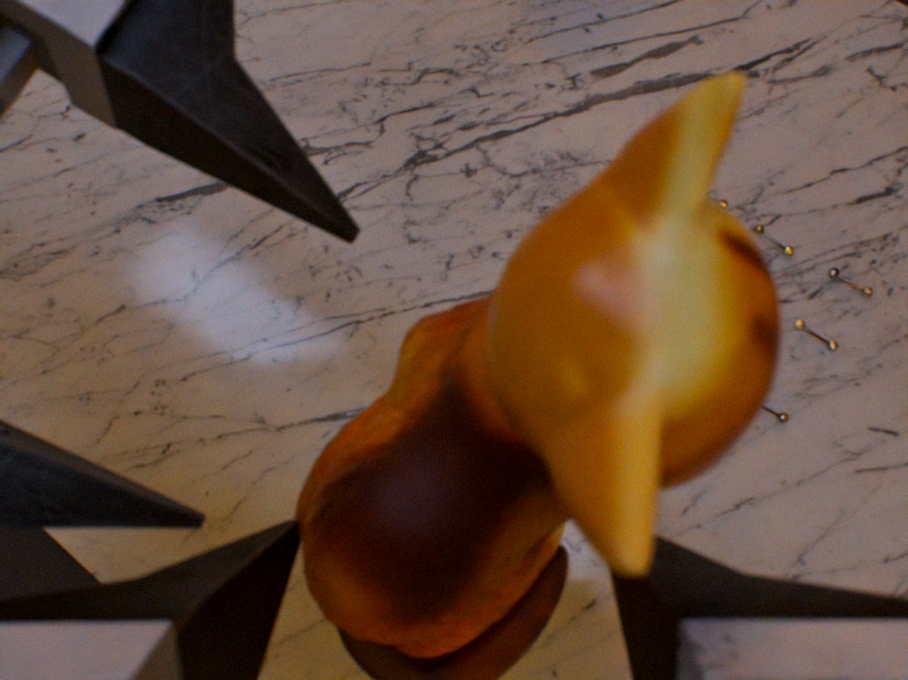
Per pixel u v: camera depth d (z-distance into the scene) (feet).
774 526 0.942
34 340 1.054
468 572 0.409
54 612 0.338
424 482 0.397
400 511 0.396
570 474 0.263
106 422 1.015
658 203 0.260
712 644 0.285
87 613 0.336
